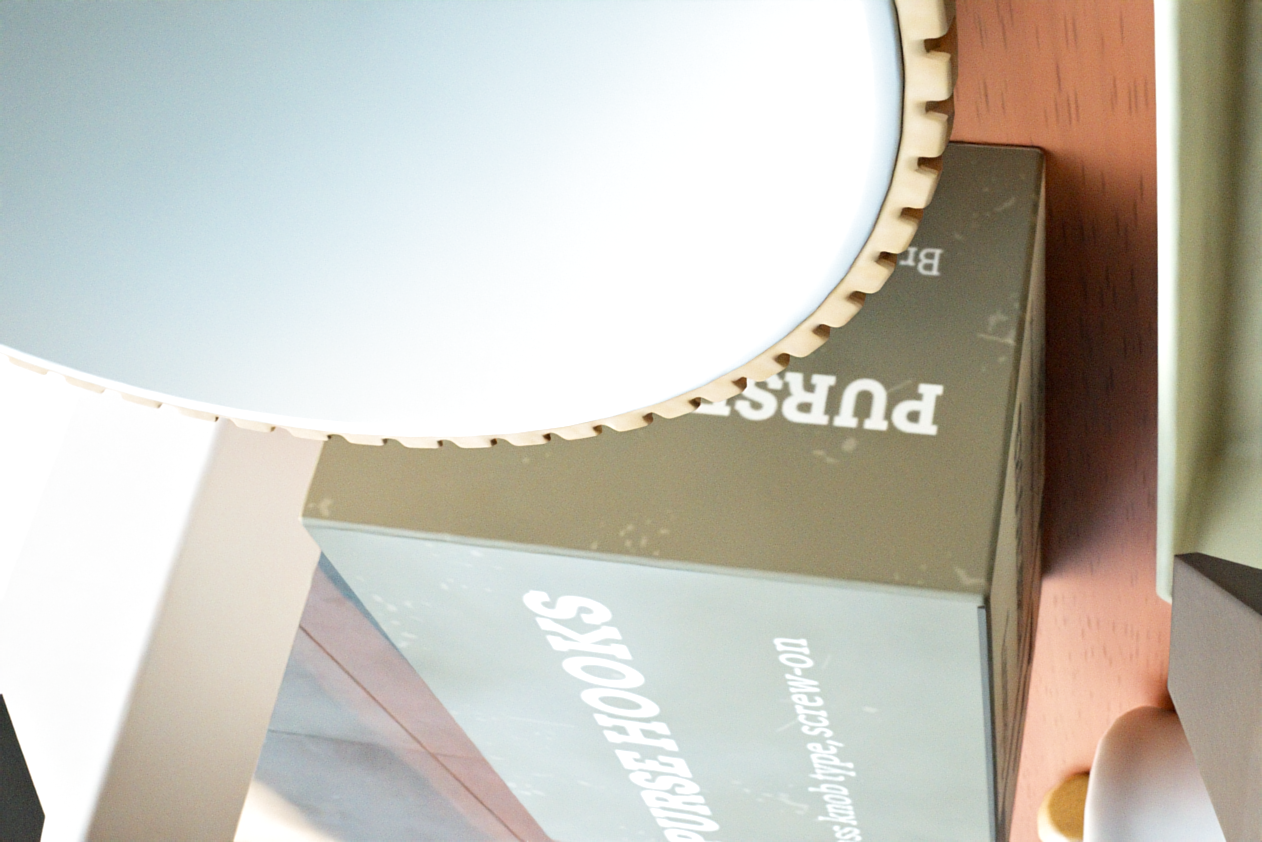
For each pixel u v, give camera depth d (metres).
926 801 0.318
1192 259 0.249
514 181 0.147
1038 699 0.470
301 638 4.023
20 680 0.322
